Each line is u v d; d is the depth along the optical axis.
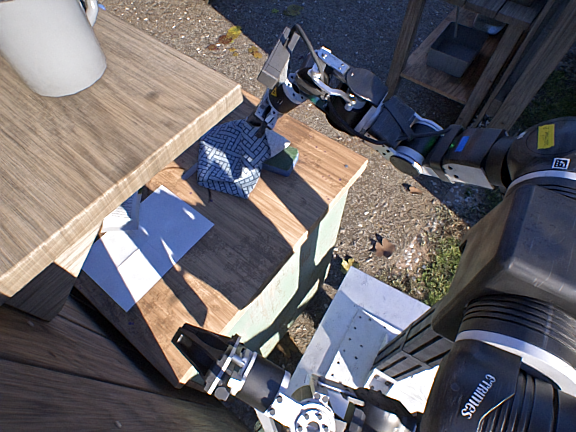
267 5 2.705
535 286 0.298
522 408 0.265
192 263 0.720
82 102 0.330
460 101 1.765
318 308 1.527
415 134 0.583
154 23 2.616
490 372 0.286
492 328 0.309
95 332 0.629
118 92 0.336
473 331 0.321
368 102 0.573
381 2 2.694
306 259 0.989
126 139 0.306
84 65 0.324
